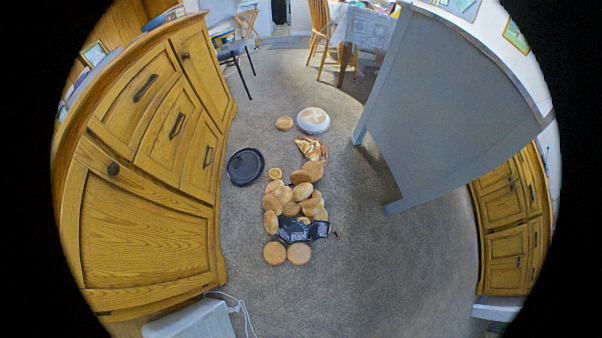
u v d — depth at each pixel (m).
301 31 1.896
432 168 0.376
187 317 0.220
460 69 0.160
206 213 0.527
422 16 0.157
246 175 0.774
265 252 0.605
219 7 0.779
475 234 0.598
